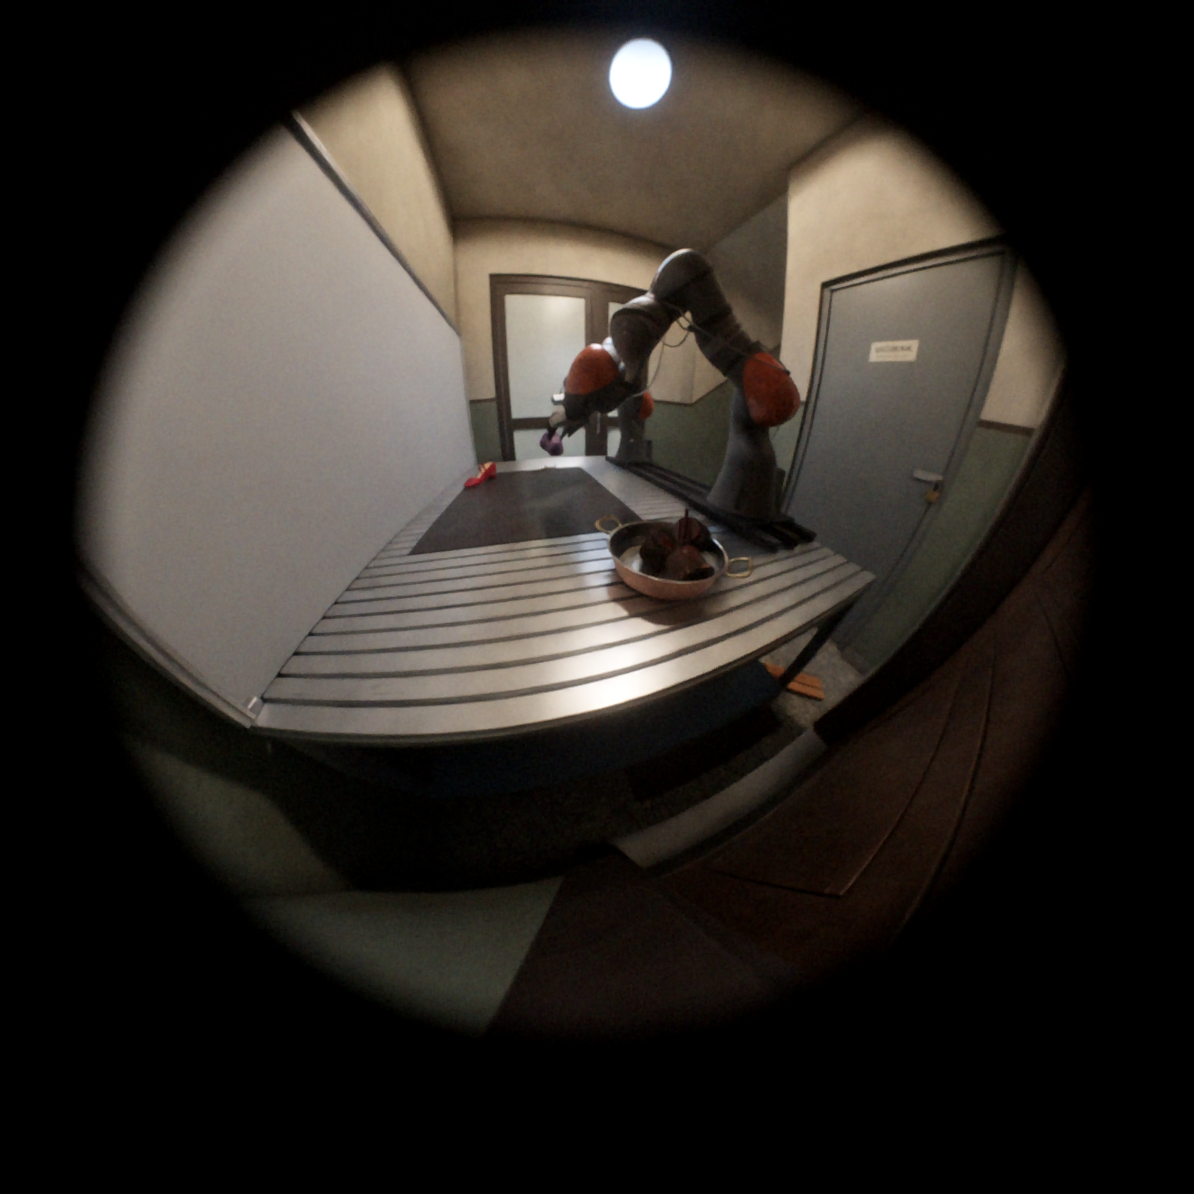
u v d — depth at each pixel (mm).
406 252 546
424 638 305
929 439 486
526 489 1012
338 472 385
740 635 310
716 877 196
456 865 345
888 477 674
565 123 406
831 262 557
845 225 417
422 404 813
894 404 581
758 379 467
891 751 206
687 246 1281
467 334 1390
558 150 547
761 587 407
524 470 1411
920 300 345
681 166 599
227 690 121
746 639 302
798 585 419
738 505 659
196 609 109
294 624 247
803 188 454
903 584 624
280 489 244
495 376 1626
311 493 311
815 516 1073
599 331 1637
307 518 301
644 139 475
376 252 357
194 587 111
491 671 269
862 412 723
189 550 109
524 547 558
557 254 1235
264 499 214
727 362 501
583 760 514
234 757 108
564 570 474
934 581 503
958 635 254
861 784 196
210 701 95
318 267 216
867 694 461
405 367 648
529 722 215
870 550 790
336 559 369
